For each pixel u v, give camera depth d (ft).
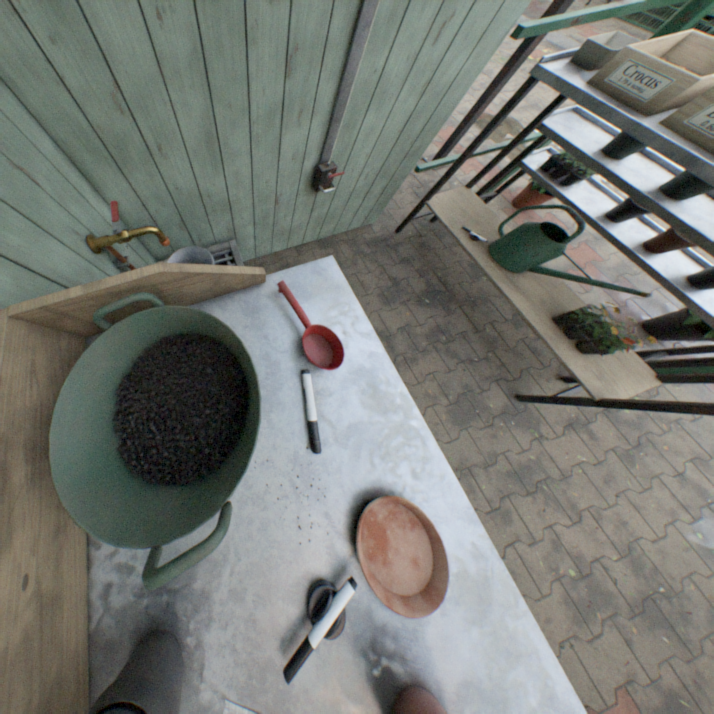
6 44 1.473
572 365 3.002
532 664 0.916
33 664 0.788
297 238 4.783
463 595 0.999
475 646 0.940
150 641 0.937
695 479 3.242
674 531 3.036
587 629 2.724
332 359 1.408
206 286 1.430
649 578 2.872
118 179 2.486
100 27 1.531
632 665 2.604
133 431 1.247
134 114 2.015
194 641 0.975
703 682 2.539
